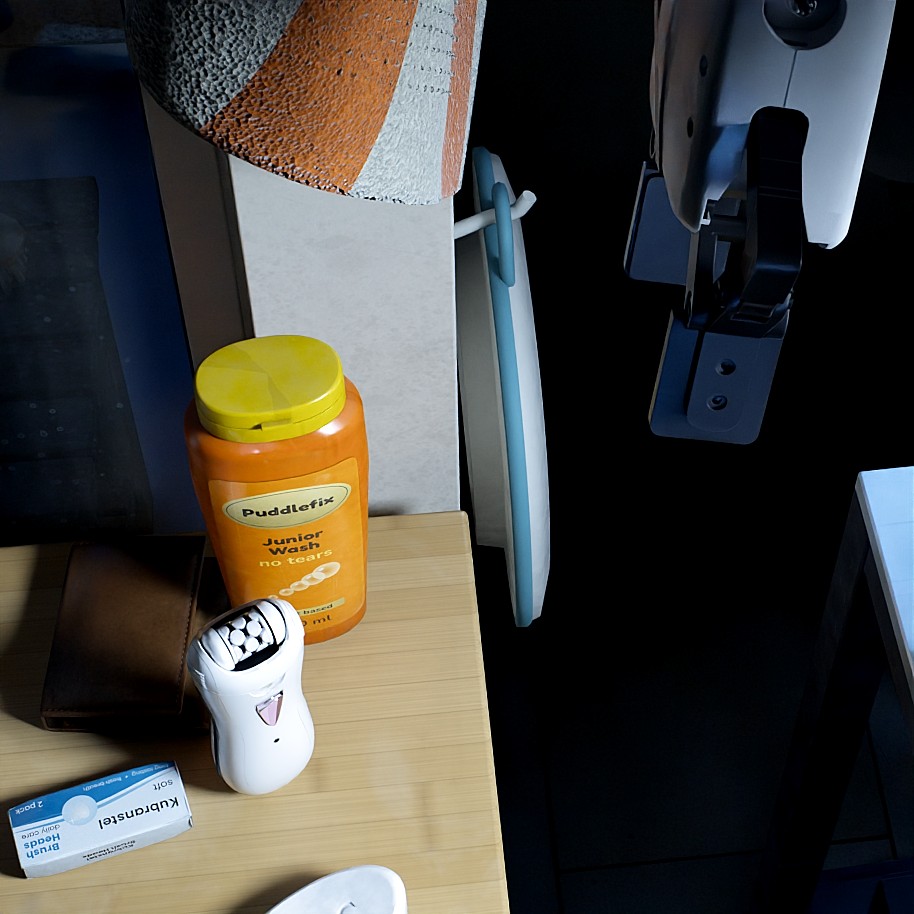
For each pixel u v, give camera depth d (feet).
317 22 2.415
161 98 2.449
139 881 3.425
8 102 7.470
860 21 1.822
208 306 3.706
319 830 3.501
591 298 7.517
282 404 3.117
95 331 5.252
